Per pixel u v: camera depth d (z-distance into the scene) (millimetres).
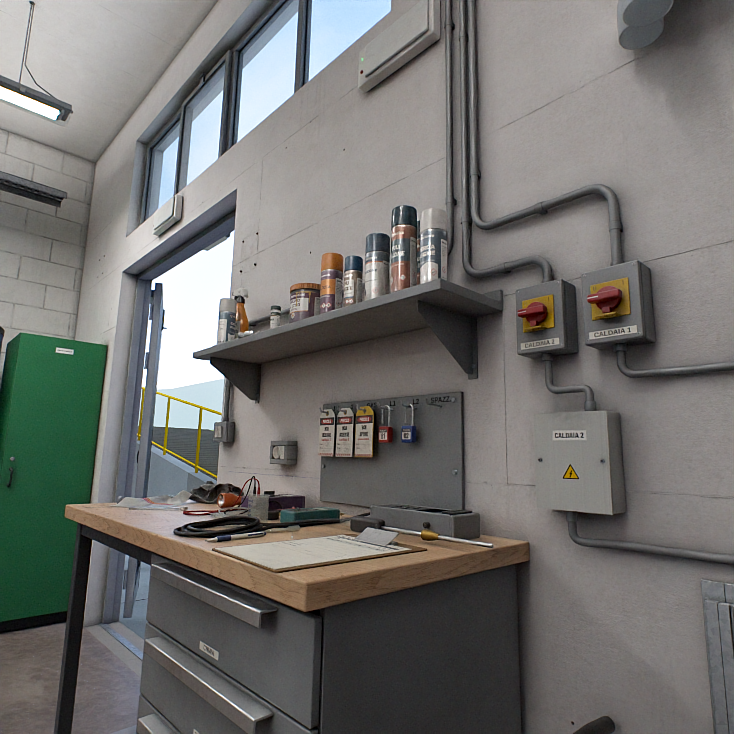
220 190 2544
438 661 908
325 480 1631
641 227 1030
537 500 1046
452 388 1324
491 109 1352
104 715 2115
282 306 1979
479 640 992
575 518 1001
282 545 975
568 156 1169
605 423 967
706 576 874
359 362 1605
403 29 1582
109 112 3897
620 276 983
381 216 1621
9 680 2415
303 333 1511
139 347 3568
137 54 3321
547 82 1237
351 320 1354
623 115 1088
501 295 1244
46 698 2248
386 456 1448
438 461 1311
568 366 1104
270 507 1560
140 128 3709
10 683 2384
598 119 1128
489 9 1404
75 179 4460
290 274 1967
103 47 3270
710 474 890
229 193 2463
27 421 3209
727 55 957
